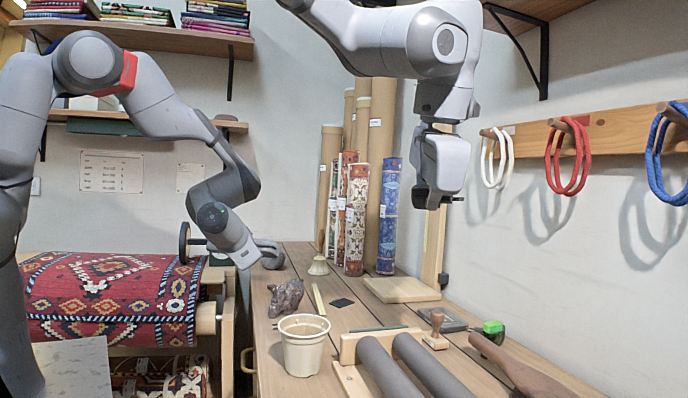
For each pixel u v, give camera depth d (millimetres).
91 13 1302
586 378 578
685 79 439
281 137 1715
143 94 638
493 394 539
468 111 505
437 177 465
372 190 1340
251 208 1691
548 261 693
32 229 1389
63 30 1224
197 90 1582
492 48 887
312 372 574
